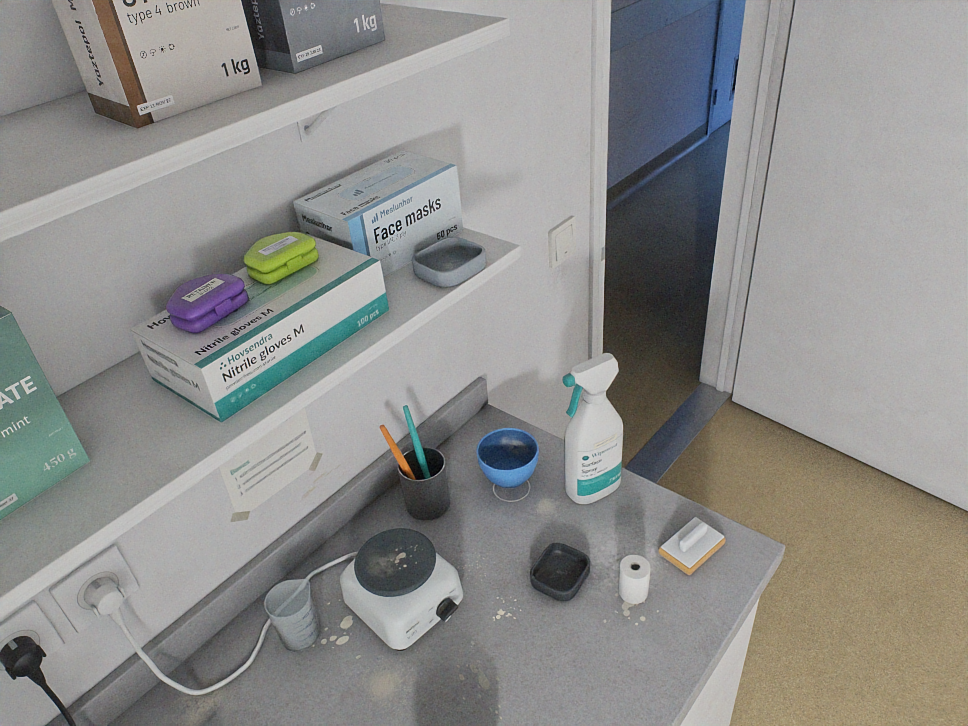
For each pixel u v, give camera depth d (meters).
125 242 0.811
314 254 0.856
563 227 1.472
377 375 1.206
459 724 0.962
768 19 2.049
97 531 0.650
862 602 2.071
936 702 1.839
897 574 2.133
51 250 0.755
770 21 2.048
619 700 0.972
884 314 2.177
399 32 0.815
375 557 1.066
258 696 1.013
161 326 0.777
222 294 0.770
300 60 0.716
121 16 0.585
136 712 1.008
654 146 4.286
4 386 0.635
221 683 1.026
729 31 4.502
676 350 3.034
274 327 0.767
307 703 1.000
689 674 0.993
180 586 1.036
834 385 2.411
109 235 0.795
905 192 1.977
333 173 0.998
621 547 1.165
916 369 2.186
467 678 1.011
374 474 1.257
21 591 0.613
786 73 2.055
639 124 4.068
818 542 2.240
